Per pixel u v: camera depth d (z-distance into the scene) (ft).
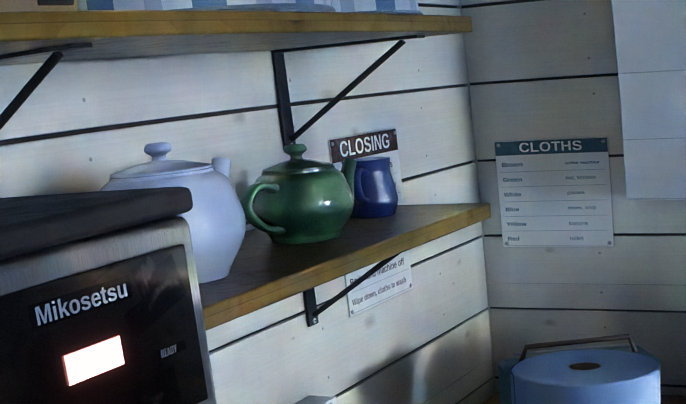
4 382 1.956
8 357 1.960
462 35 6.067
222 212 3.187
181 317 2.371
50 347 2.047
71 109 3.515
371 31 3.575
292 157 3.869
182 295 2.368
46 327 2.034
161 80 3.882
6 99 3.277
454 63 5.992
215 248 3.206
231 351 4.378
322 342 4.970
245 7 3.024
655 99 5.296
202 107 4.095
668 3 5.086
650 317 6.127
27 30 2.294
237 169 4.320
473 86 6.163
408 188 5.594
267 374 4.609
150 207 2.267
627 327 6.217
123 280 2.204
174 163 3.215
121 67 3.698
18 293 1.969
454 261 6.143
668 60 5.191
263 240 4.051
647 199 5.522
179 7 2.959
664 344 6.139
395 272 5.513
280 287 3.206
